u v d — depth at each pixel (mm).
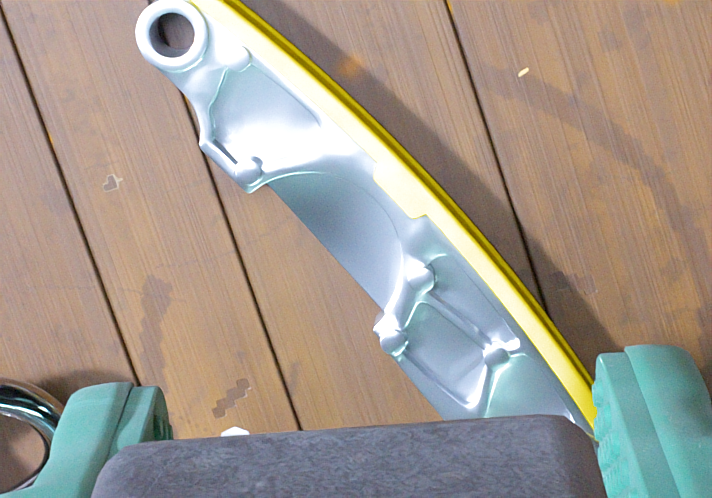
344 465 126
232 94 312
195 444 131
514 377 321
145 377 328
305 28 316
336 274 324
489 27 315
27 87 319
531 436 128
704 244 322
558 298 324
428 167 320
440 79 317
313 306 325
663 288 323
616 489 225
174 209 322
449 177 320
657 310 324
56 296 325
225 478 125
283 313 325
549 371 318
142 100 318
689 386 229
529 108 318
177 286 325
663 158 319
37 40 317
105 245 324
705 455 207
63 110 319
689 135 318
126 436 228
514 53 316
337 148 311
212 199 322
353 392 328
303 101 310
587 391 317
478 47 316
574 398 317
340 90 315
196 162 320
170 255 324
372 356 327
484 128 319
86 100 319
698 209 320
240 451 129
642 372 233
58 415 316
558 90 317
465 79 317
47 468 221
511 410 322
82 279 325
